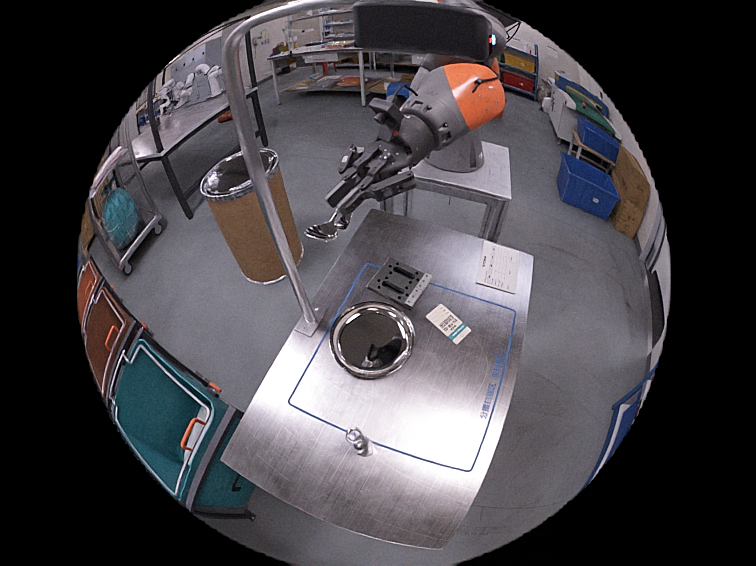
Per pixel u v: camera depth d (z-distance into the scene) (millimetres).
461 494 426
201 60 3145
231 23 1293
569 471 902
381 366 604
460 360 603
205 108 2048
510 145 2646
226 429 668
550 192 2160
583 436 1013
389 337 644
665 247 1207
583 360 1283
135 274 1804
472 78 370
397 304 694
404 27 128
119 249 1745
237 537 731
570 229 1887
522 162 2439
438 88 380
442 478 454
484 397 549
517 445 1077
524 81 3634
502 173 950
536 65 3415
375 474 468
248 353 1426
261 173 363
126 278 1787
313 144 2685
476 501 931
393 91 2532
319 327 666
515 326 641
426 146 401
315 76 3749
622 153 1582
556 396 1192
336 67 5055
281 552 727
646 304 1420
